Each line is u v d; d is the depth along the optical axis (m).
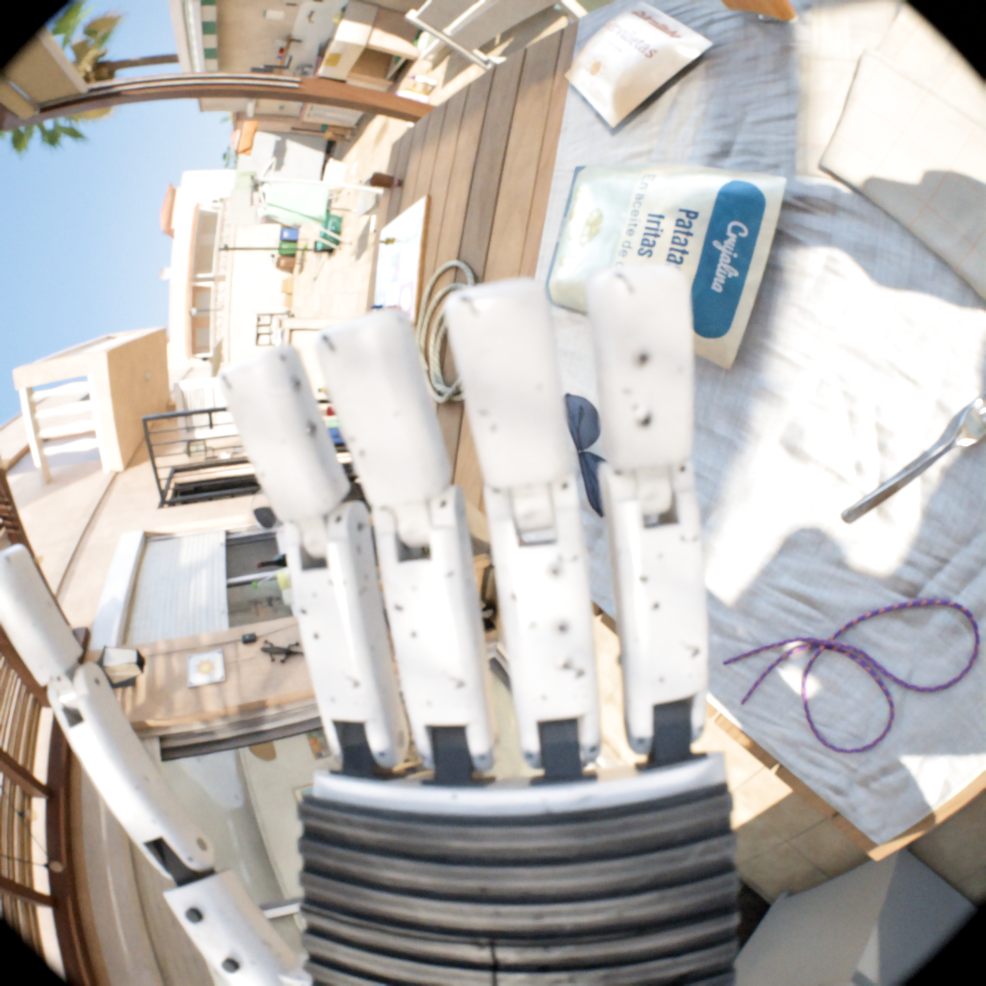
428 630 0.061
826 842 0.560
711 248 0.245
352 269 3.783
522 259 0.504
